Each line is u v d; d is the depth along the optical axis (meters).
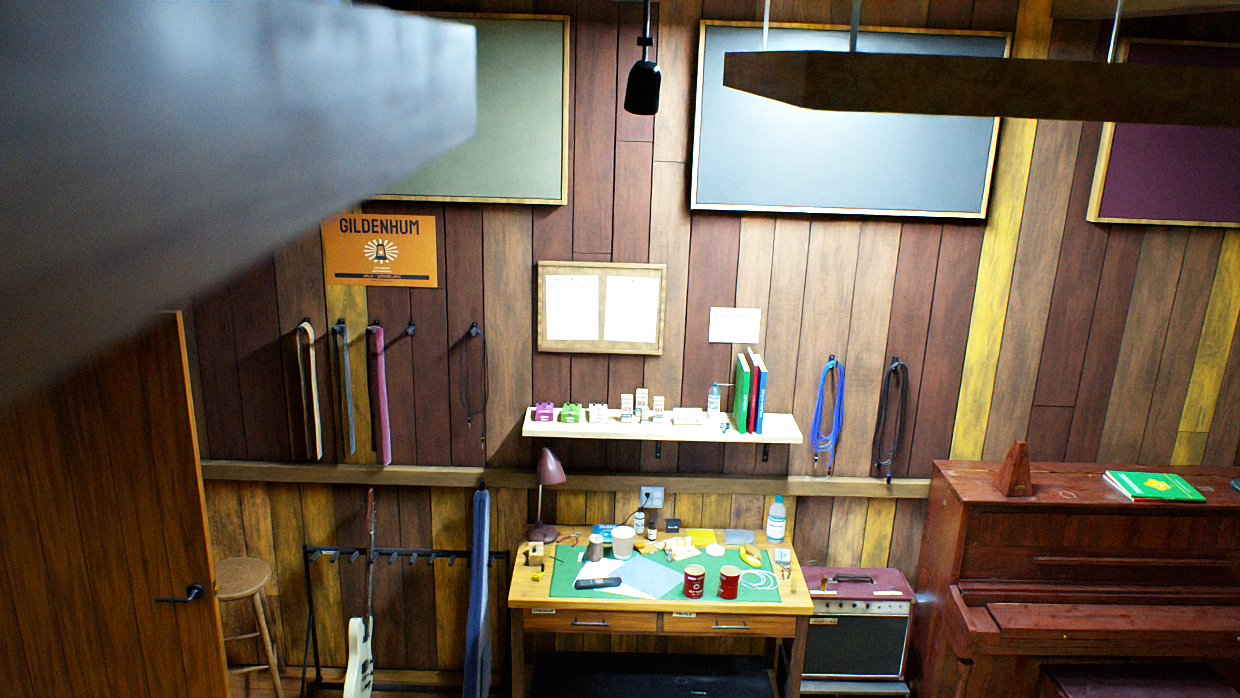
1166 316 3.829
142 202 0.247
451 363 3.882
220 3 0.292
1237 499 3.669
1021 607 3.671
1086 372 3.906
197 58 0.277
